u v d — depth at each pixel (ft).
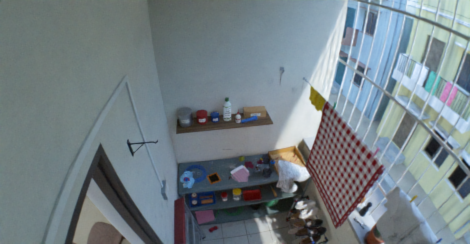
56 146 1.174
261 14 4.645
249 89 5.910
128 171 2.634
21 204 0.710
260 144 7.320
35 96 0.958
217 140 6.877
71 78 1.421
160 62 4.980
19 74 0.787
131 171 2.750
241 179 6.550
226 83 5.678
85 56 1.649
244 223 8.033
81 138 1.556
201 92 5.718
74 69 1.463
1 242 0.465
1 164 0.614
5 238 0.504
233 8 4.464
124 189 2.387
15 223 0.617
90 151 1.694
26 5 0.734
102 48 2.024
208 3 4.300
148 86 4.181
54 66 1.165
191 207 6.930
